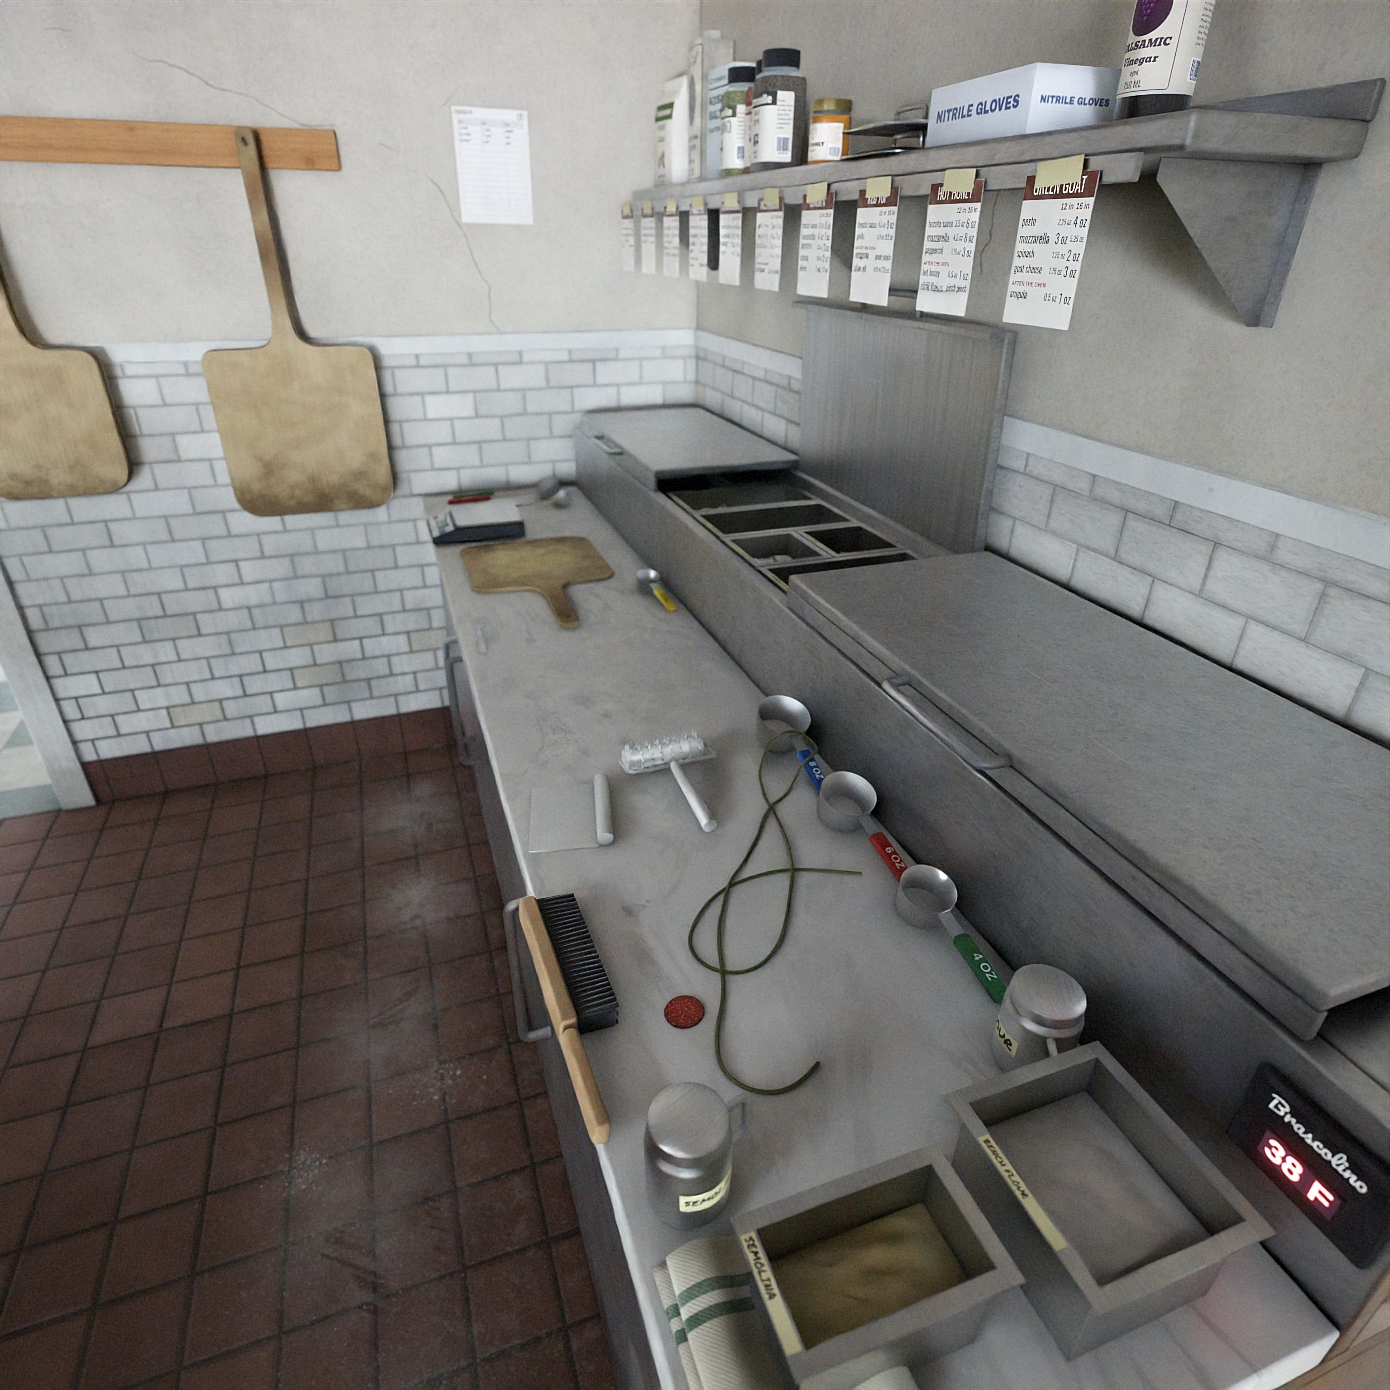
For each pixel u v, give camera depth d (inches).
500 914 90.87
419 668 114.69
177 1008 79.52
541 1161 66.71
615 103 92.72
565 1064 47.35
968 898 40.25
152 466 93.44
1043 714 38.39
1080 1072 29.16
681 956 38.19
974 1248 24.03
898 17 60.63
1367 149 34.42
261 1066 74.08
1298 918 26.96
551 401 104.71
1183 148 32.02
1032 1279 25.55
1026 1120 28.73
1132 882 30.64
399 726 117.56
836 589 51.78
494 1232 61.94
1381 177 34.10
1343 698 38.68
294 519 100.84
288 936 87.77
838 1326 23.39
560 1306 57.70
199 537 98.25
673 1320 25.12
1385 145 33.81
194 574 99.86
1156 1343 24.95
